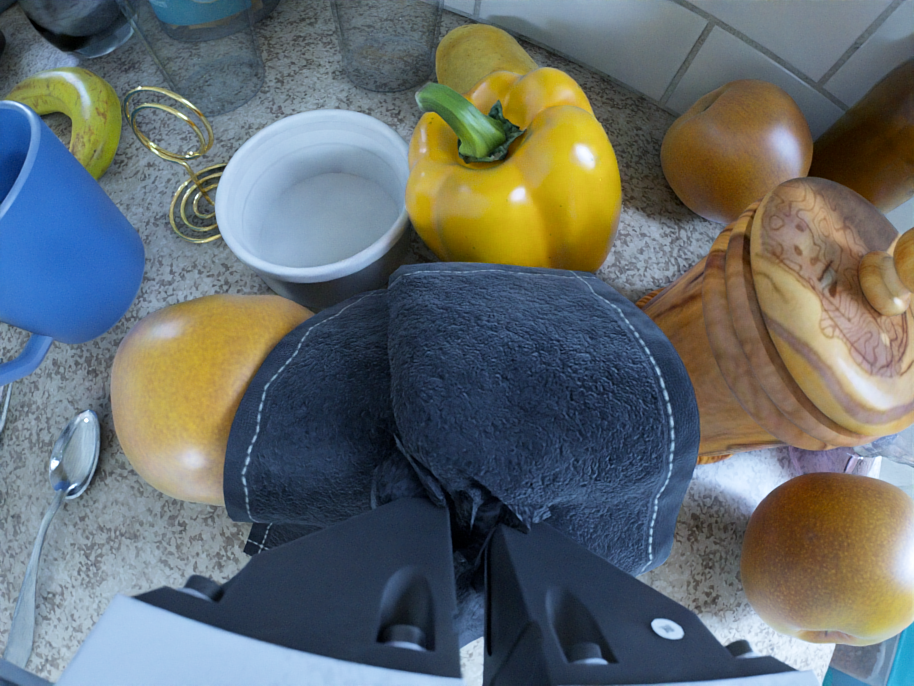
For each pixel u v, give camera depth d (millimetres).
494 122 145
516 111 148
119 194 214
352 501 106
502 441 90
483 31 213
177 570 163
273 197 211
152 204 214
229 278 206
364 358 113
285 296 197
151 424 106
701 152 192
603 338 100
